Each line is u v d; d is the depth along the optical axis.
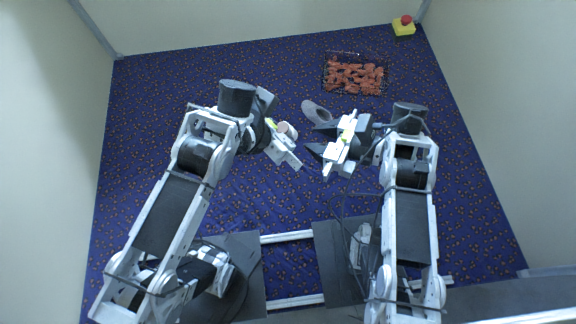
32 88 0.740
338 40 1.166
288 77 1.101
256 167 0.958
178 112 1.054
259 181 0.939
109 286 0.377
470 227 0.860
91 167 0.934
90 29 1.023
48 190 0.748
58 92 0.831
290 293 0.805
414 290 0.798
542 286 1.591
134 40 1.111
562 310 0.145
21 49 0.722
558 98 0.666
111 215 0.910
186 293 0.489
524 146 0.774
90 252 0.867
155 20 1.046
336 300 0.770
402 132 0.550
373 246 0.622
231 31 1.131
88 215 0.889
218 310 0.761
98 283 0.831
